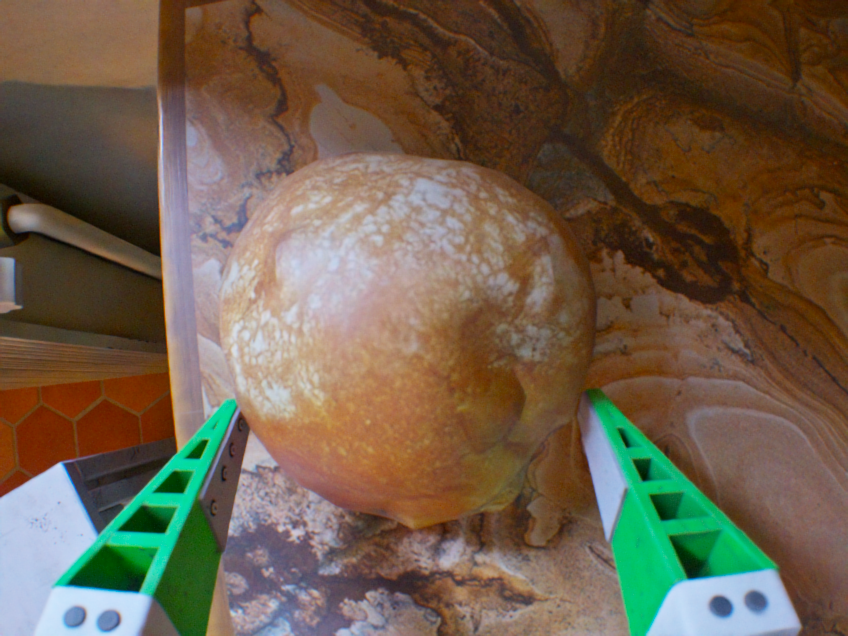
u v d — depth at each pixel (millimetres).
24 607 348
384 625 174
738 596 93
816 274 184
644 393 181
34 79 307
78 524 354
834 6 195
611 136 189
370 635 174
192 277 186
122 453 442
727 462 178
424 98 191
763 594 92
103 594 97
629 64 192
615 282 184
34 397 1078
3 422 1074
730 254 185
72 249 509
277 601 175
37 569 351
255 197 188
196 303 184
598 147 189
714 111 190
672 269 185
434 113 190
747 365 181
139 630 92
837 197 187
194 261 186
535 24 193
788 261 185
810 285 184
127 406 1076
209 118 191
